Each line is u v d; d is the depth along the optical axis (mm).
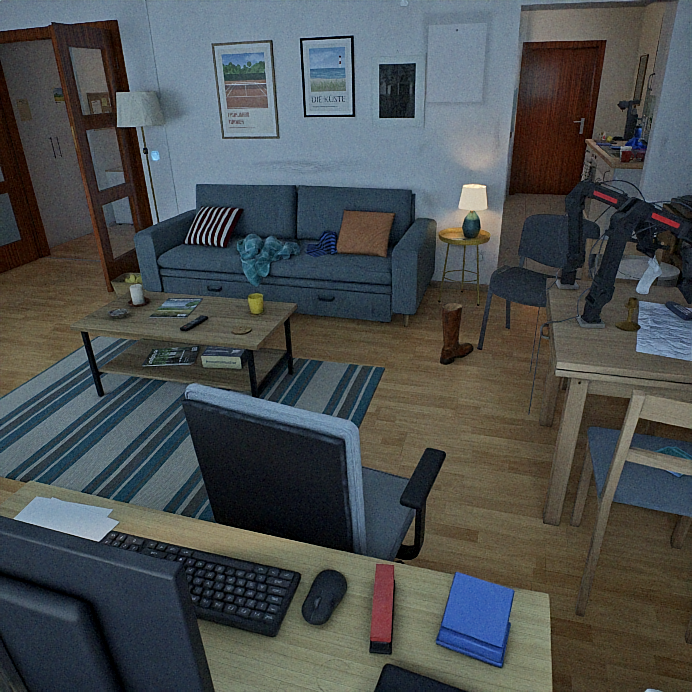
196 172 4665
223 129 4415
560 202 7490
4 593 549
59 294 4572
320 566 1046
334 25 3842
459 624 874
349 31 3832
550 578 1847
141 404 2925
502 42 3592
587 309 1938
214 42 4135
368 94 3985
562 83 7312
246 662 870
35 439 2647
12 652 601
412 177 4160
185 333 2681
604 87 7100
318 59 3967
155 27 4212
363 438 2615
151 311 2958
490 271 4306
